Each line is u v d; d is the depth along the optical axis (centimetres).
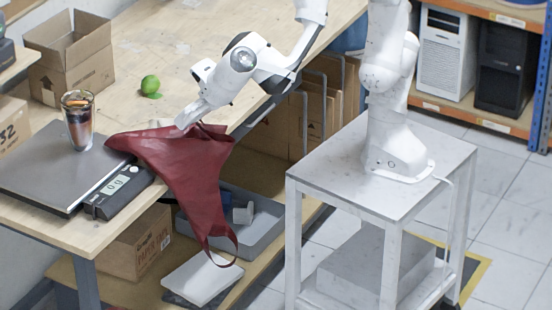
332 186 323.0
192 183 296.5
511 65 445.4
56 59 313.4
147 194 290.9
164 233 381.6
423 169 326.0
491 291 388.9
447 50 458.5
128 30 363.0
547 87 437.3
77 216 284.0
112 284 372.5
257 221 397.8
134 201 288.6
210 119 318.9
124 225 282.5
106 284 372.5
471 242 411.2
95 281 288.0
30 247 371.6
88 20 330.1
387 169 326.5
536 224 418.7
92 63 324.3
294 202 333.4
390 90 317.9
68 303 380.0
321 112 406.7
